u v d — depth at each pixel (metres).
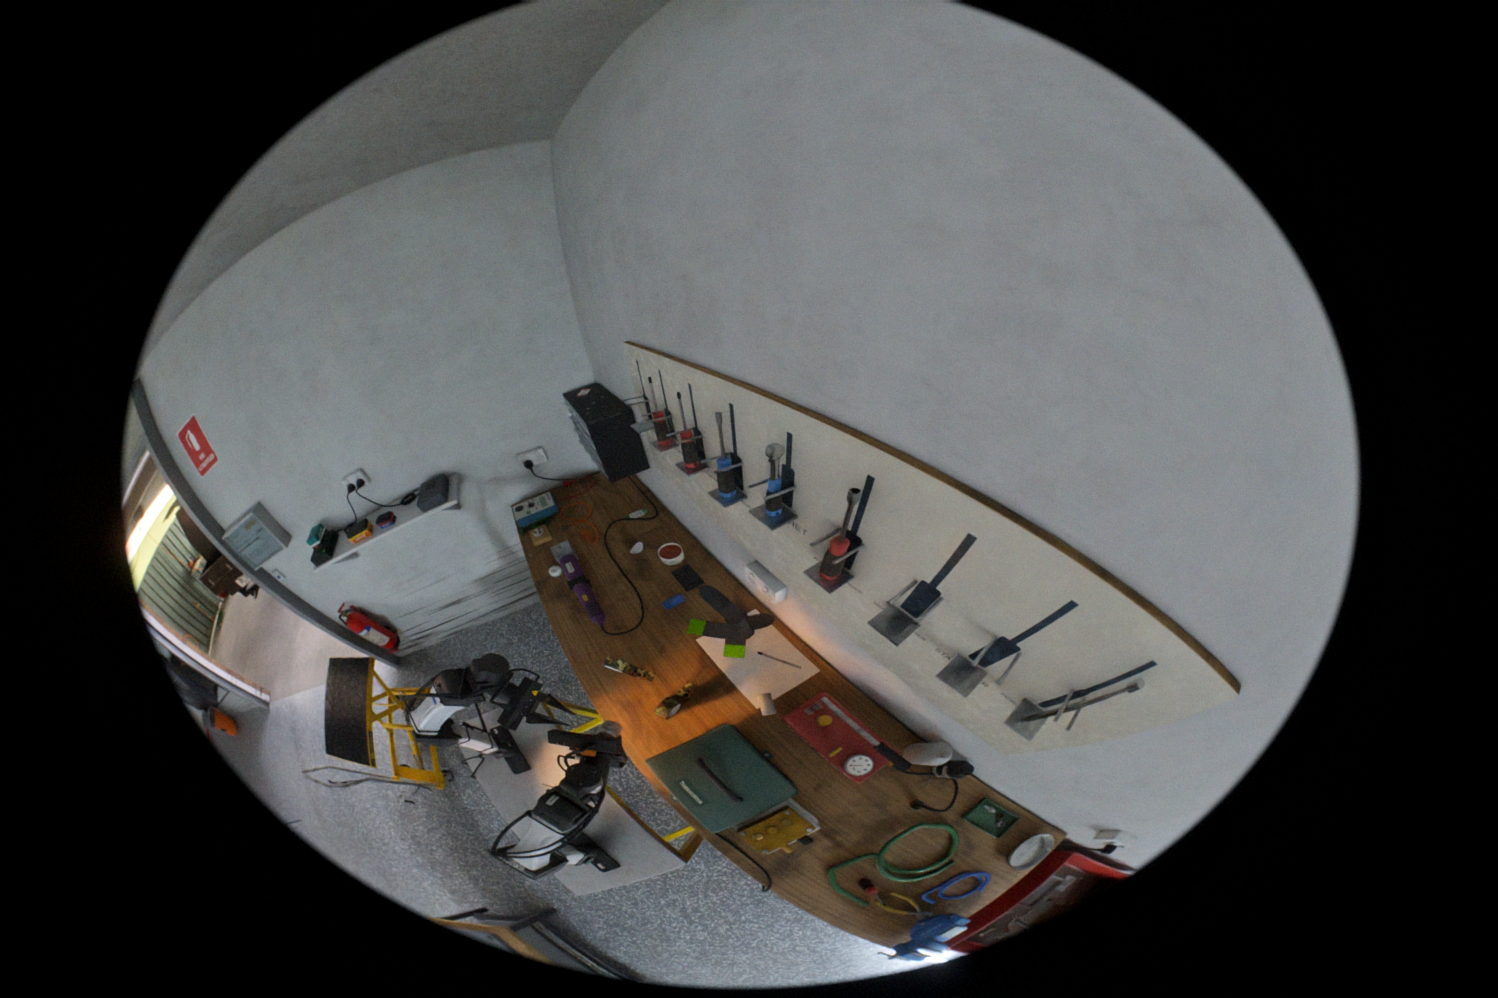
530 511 1.342
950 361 0.248
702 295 0.477
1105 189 0.055
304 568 0.789
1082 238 0.099
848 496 0.379
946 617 0.370
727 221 0.340
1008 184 0.108
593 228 0.658
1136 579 0.160
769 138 0.204
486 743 0.500
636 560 1.185
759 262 0.350
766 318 0.401
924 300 0.233
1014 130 0.063
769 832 0.342
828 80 0.101
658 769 0.493
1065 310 0.145
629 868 0.305
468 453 1.215
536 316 1.067
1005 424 0.235
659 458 1.063
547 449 1.446
